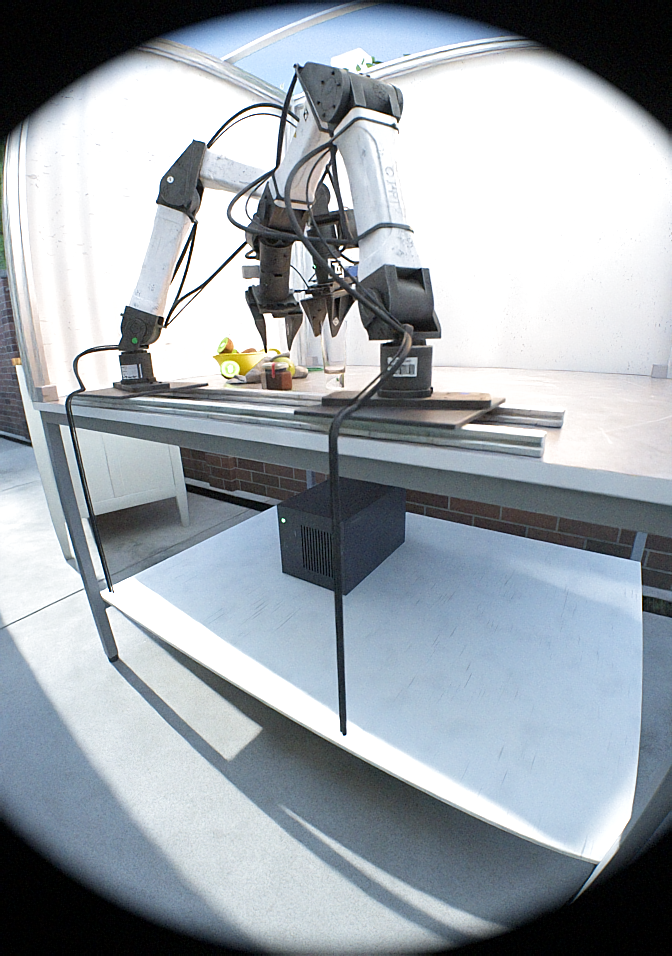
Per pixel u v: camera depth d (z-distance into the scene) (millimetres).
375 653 922
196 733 974
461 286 1349
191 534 2043
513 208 1195
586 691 780
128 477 1892
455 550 1355
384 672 867
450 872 662
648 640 1205
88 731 963
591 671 829
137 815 767
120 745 931
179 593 1164
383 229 449
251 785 846
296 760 906
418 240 1383
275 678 859
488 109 1133
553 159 1085
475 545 1383
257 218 668
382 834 741
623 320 1126
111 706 1044
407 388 475
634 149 963
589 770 619
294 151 567
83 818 745
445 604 1084
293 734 974
